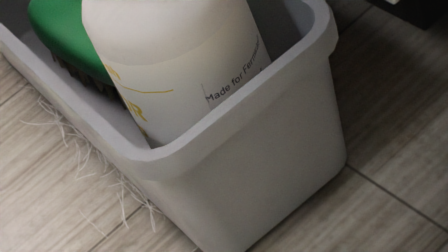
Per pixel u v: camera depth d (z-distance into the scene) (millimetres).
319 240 570
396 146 595
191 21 499
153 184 538
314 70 529
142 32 499
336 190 588
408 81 623
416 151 588
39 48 757
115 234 620
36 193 664
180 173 501
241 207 552
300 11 541
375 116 614
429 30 645
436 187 567
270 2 566
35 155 687
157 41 500
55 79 556
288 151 551
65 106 547
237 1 520
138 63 511
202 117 534
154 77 515
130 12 504
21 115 718
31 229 645
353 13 676
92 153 671
